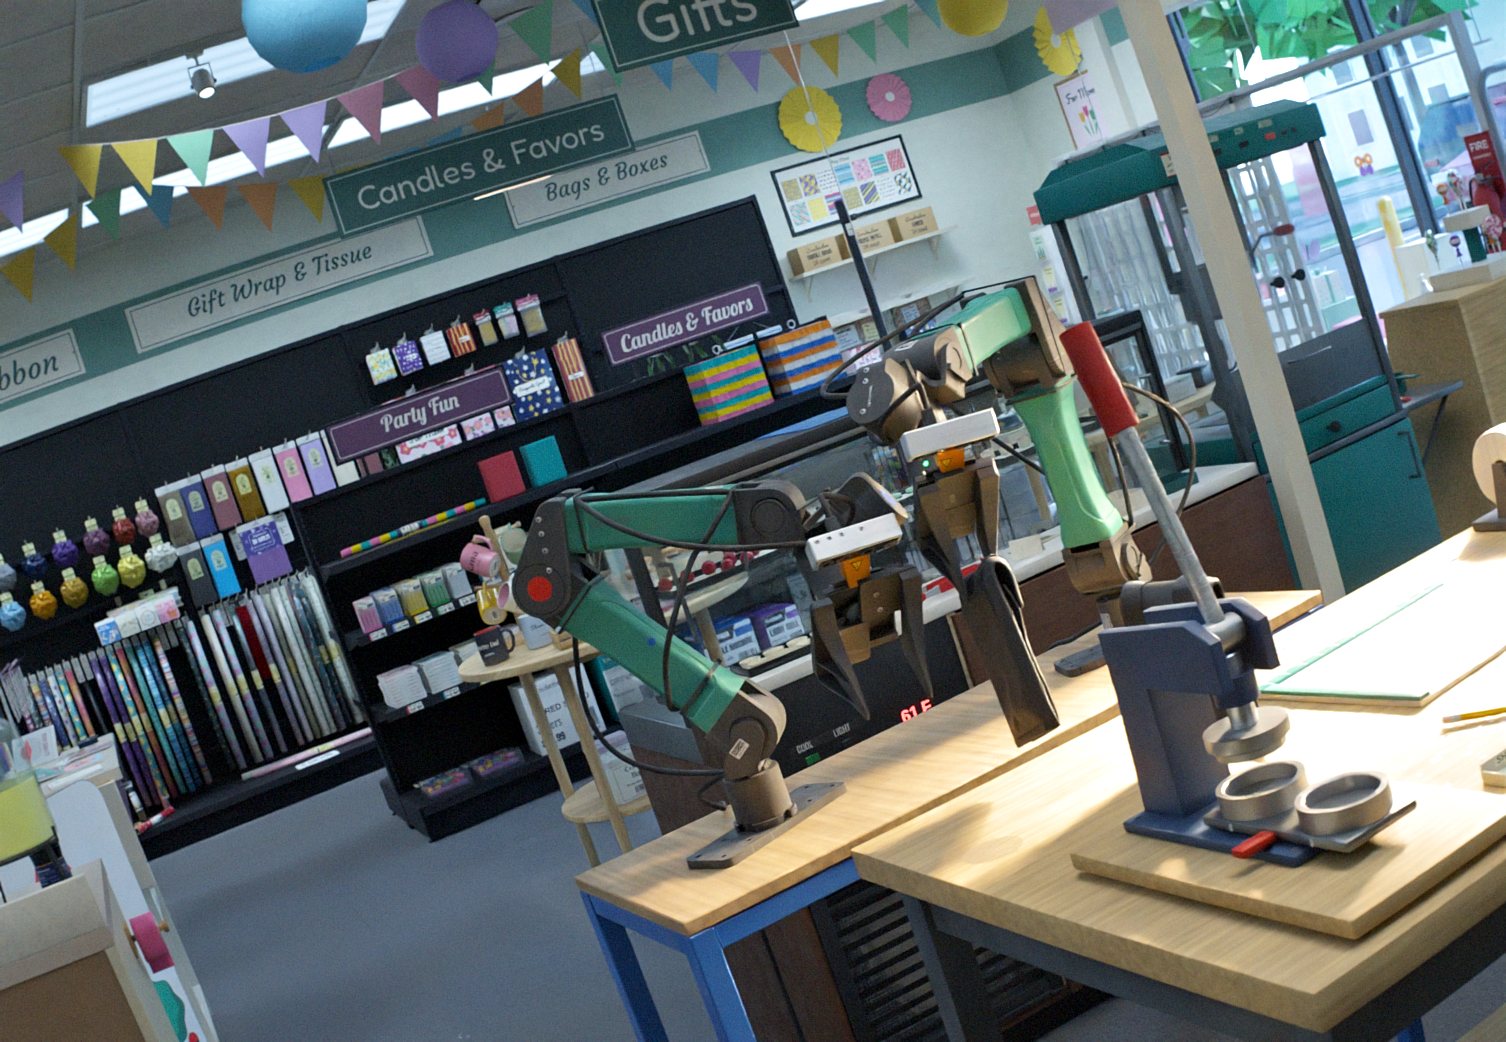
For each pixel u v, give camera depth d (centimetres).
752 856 172.9
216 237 834.5
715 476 299.0
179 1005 350.9
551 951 451.7
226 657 824.0
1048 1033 305.0
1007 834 151.5
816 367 704.3
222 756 821.4
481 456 674.5
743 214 939.5
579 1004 403.9
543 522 174.3
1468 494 382.4
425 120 787.8
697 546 165.5
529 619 473.5
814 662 167.7
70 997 231.0
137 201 718.7
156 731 808.8
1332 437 343.9
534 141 686.2
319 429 845.8
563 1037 385.0
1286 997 103.3
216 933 586.6
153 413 812.9
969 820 159.2
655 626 178.6
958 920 154.0
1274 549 319.1
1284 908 110.1
